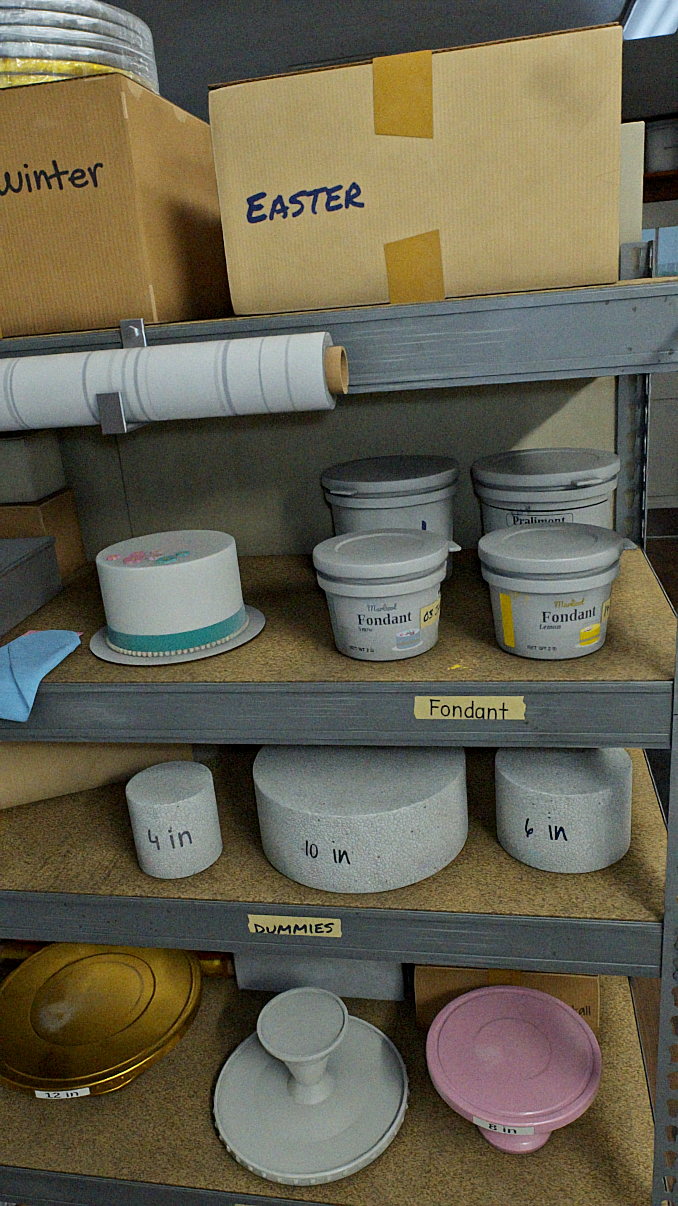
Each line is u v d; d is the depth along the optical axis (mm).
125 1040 1235
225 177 767
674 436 5481
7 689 917
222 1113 1231
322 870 961
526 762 1001
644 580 1055
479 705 834
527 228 729
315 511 1284
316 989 1268
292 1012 1236
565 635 840
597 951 904
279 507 1292
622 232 1090
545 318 709
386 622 867
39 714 930
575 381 1159
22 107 773
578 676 817
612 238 718
